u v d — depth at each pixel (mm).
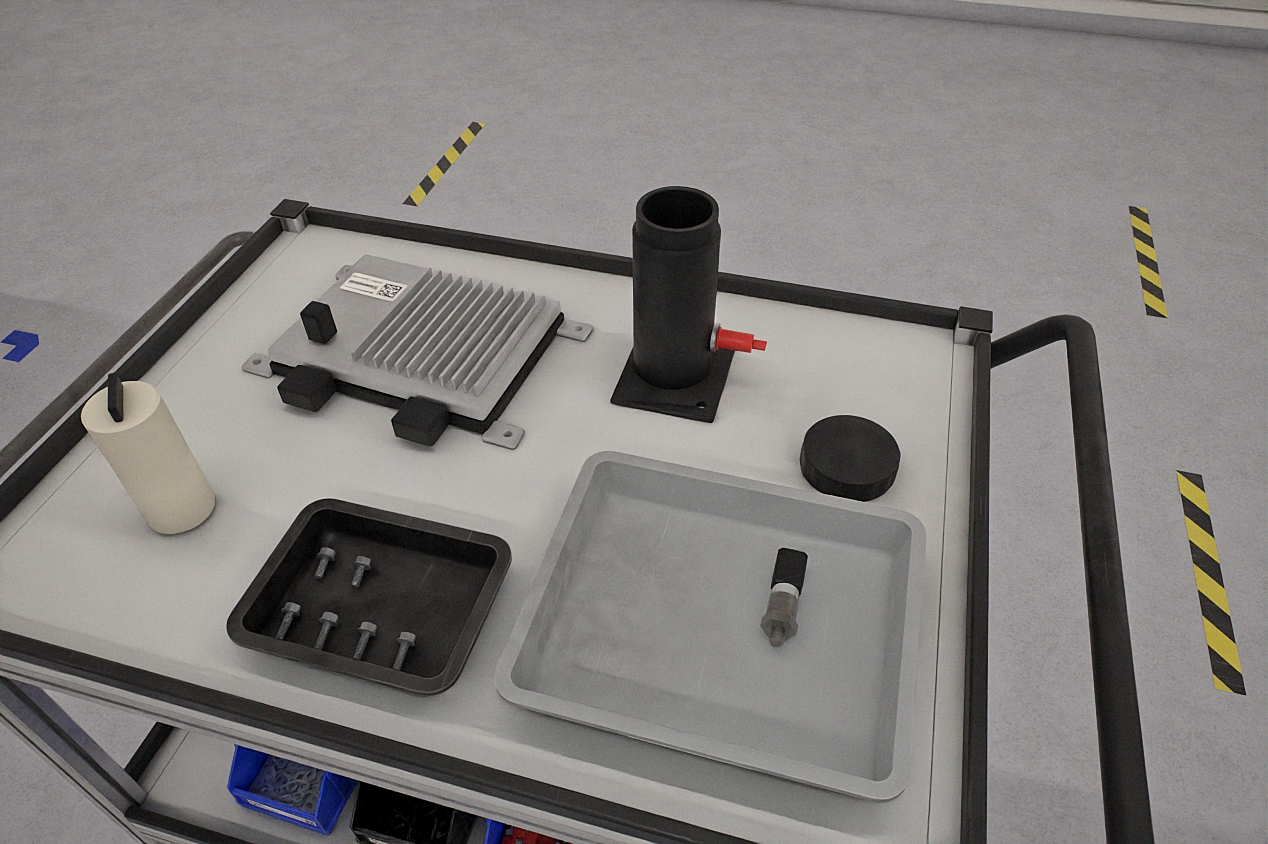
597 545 687
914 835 539
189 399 805
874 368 828
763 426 777
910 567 625
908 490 726
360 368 788
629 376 814
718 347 788
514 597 658
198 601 657
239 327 875
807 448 729
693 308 739
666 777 564
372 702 601
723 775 565
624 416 787
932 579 666
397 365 774
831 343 853
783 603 623
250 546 691
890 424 778
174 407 798
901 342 853
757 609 646
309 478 739
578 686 605
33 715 755
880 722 579
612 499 716
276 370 820
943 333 862
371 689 608
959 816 547
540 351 834
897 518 656
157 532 702
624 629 636
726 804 552
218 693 587
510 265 943
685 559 677
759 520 692
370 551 684
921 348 847
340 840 886
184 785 925
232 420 787
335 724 572
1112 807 505
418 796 594
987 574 648
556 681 608
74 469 748
